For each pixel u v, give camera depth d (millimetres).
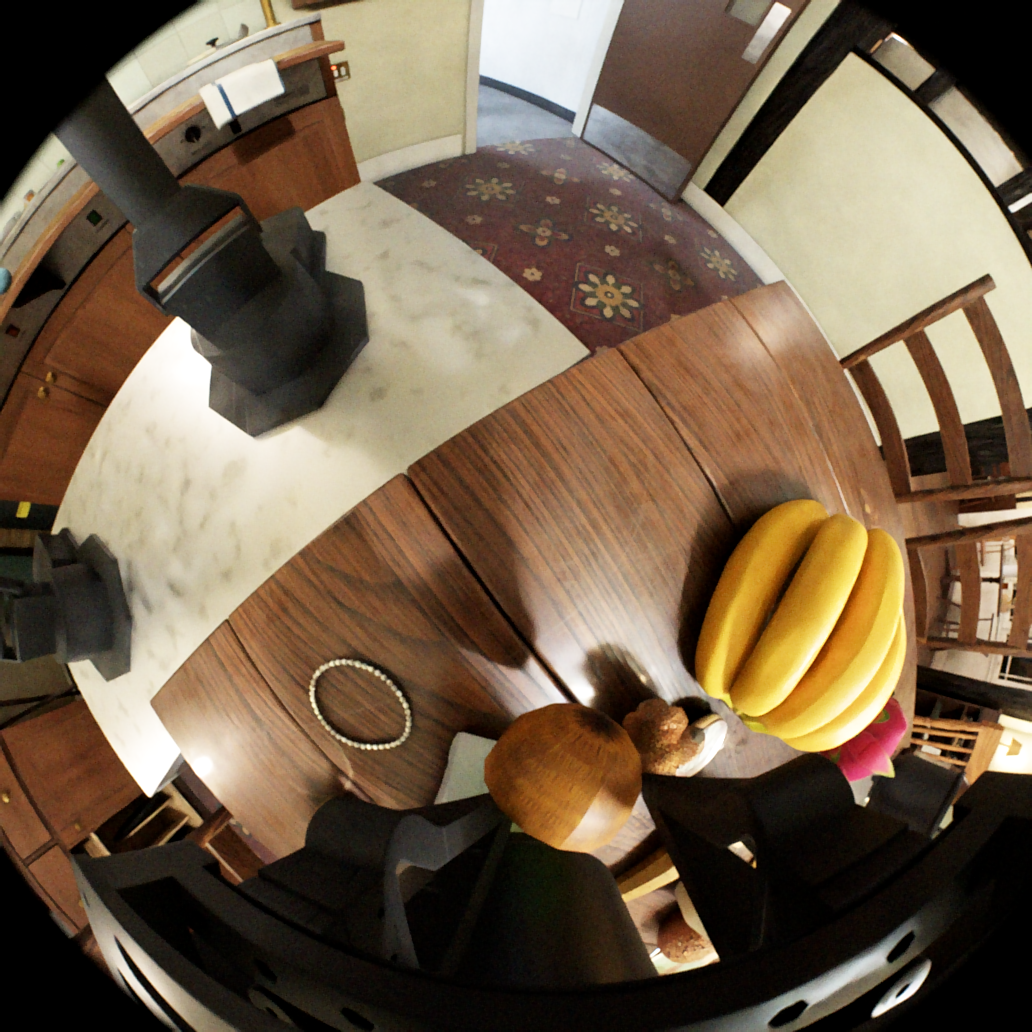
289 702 130
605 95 705
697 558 170
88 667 148
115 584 172
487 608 151
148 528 197
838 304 894
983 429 471
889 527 220
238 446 224
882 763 107
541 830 61
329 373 234
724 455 177
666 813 60
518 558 154
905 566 228
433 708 143
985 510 1379
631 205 1070
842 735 94
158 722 177
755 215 915
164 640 193
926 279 411
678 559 168
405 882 61
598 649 158
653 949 152
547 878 62
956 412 222
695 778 63
